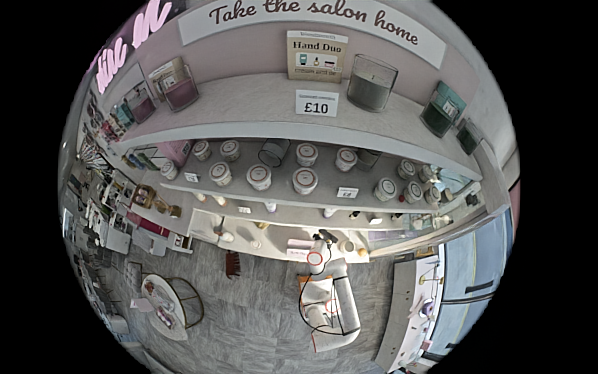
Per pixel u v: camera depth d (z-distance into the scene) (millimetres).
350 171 472
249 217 684
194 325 1067
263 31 199
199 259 1619
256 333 1139
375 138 184
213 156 515
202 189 445
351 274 1533
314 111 193
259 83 265
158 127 214
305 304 779
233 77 305
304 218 680
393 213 672
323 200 422
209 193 456
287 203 439
